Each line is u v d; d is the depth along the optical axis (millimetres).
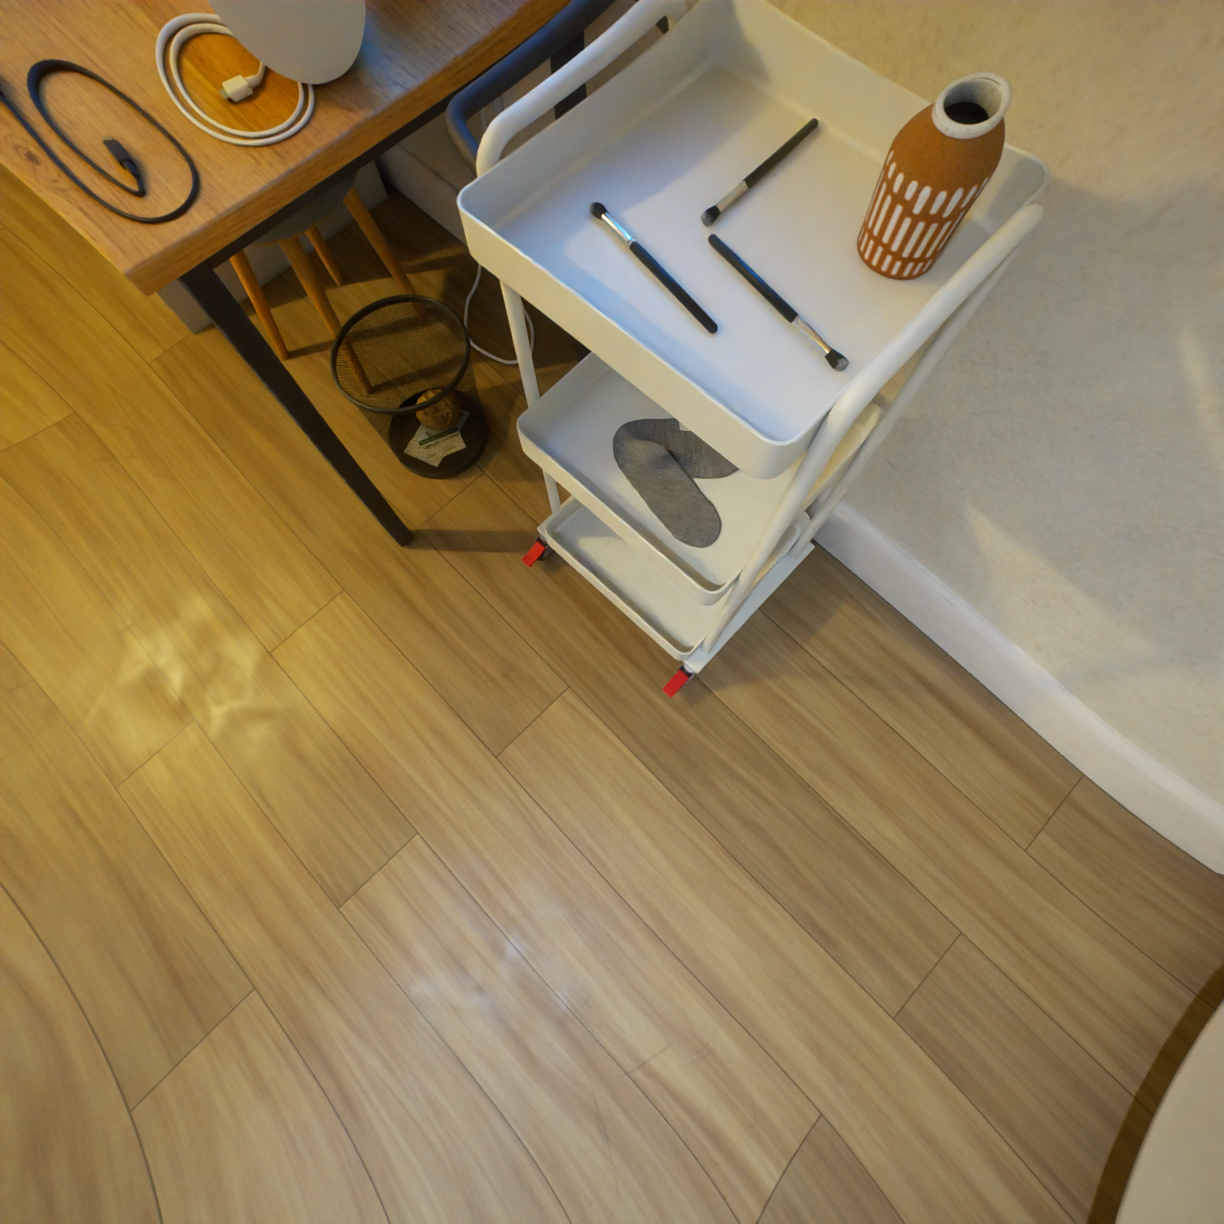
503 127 502
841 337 519
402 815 1116
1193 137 513
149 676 1199
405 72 616
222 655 1209
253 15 562
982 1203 950
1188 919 1047
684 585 774
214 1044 1016
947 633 1138
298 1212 959
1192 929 1043
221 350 1422
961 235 550
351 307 1447
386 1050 1006
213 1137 986
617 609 1220
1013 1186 955
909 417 875
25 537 1292
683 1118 971
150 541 1284
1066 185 560
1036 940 1035
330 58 599
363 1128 978
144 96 601
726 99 605
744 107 601
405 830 1109
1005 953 1030
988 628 1053
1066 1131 972
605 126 575
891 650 1185
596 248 552
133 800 1131
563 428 868
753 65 602
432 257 1485
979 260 448
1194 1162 909
